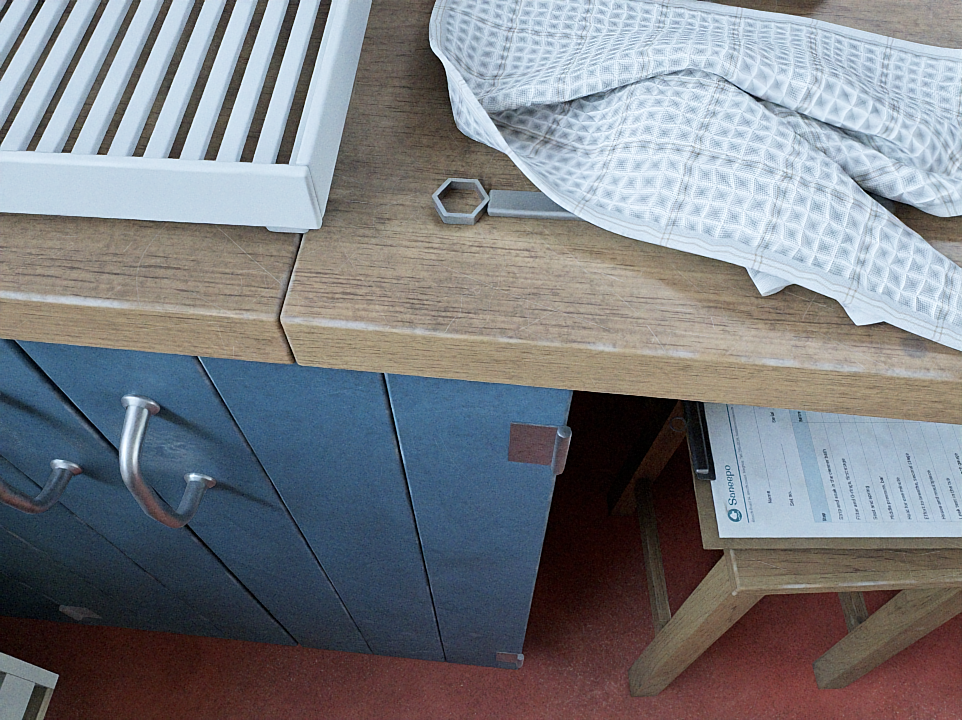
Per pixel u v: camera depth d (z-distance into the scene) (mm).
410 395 412
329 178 352
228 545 677
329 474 516
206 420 464
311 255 357
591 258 356
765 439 699
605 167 369
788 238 334
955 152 379
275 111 374
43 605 979
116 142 363
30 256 356
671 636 890
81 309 348
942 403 343
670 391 358
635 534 1200
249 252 357
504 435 441
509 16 439
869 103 369
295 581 757
